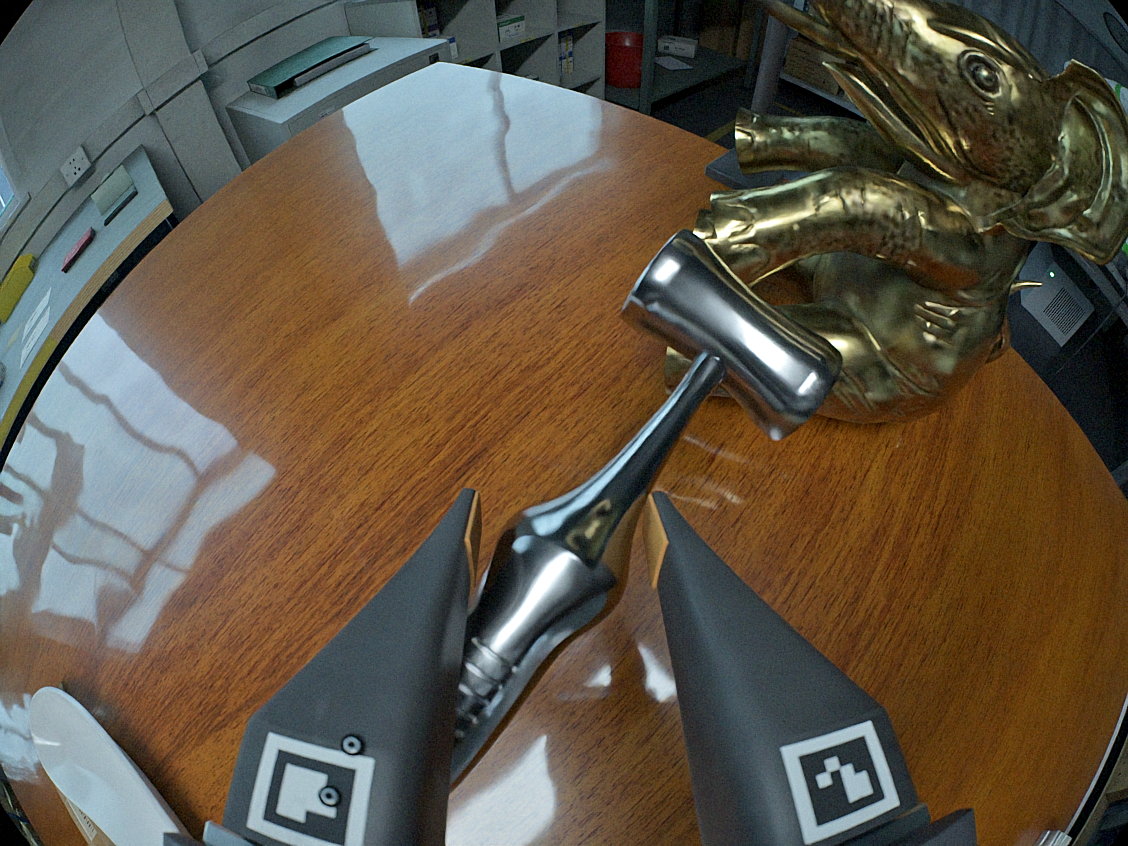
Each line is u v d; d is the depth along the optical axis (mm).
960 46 76
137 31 363
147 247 484
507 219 362
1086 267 556
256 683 203
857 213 147
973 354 177
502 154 412
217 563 236
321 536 247
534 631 104
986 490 243
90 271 391
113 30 308
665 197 373
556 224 357
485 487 260
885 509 244
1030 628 191
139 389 303
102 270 400
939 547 230
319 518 252
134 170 562
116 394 303
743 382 134
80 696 166
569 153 409
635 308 136
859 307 208
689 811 175
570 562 106
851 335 208
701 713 72
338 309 325
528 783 186
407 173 407
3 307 400
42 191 428
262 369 303
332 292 334
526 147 417
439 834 53
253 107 754
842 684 64
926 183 149
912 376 199
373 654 69
